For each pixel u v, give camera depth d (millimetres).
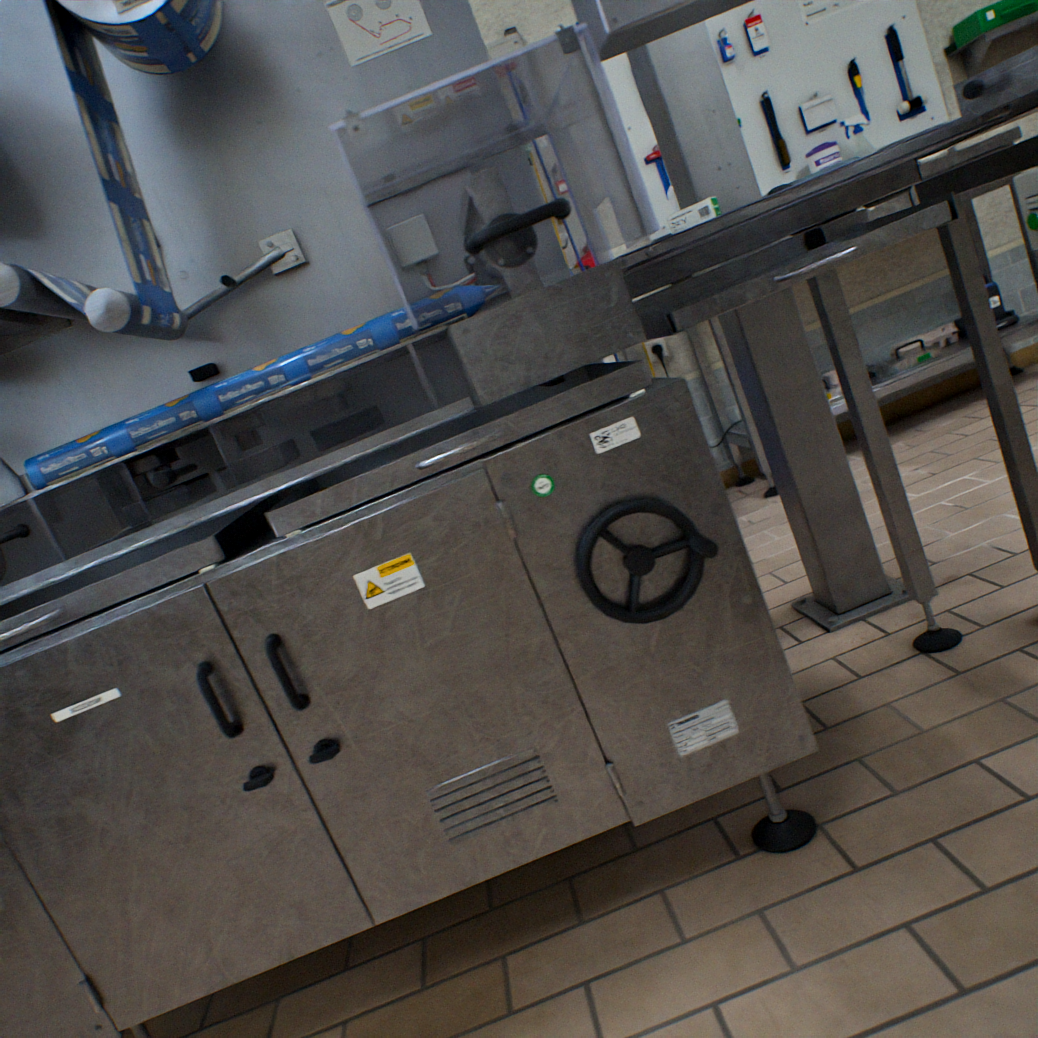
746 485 3459
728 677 1210
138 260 1294
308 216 1526
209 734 1163
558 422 1153
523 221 1100
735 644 1202
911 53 3255
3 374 1531
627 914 1322
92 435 1352
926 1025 960
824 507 1946
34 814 1163
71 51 1234
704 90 1766
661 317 1314
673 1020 1100
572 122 3232
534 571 1160
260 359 1562
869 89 3266
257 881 1207
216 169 1500
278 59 1477
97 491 1580
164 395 1560
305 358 1348
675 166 1846
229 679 1152
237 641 1144
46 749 1149
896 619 1892
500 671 1181
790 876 1264
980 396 3370
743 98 3234
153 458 1333
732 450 3453
